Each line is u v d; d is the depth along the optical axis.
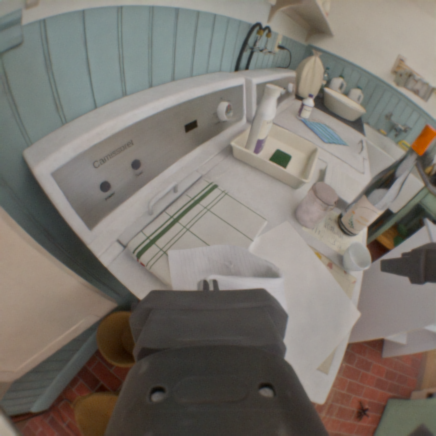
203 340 0.079
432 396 0.401
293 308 0.314
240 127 0.667
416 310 0.551
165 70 0.407
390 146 1.260
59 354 0.535
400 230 1.605
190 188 0.447
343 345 0.275
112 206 0.346
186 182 0.452
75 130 0.255
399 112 1.095
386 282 0.866
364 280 1.095
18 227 0.127
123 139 0.315
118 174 0.334
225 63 0.587
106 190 0.318
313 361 0.255
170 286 0.279
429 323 0.439
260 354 0.062
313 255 0.387
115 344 0.806
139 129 0.336
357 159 0.708
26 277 0.149
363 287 1.069
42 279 0.173
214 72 0.574
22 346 0.184
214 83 0.468
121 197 0.358
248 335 0.091
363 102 1.261
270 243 0.390
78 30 0.172
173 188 0.442
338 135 0.823
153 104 0.340
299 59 1.267
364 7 0.658
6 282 0.127
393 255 0.903
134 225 0.362
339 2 0.744
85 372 0.720
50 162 0.213
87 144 0.258
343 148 0.738
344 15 0.813
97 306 0.323
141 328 0.118
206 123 0.503
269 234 0.403
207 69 0.538
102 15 0.183
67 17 0.136
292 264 0.368
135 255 0.299
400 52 0.752
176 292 0.137
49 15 0.108
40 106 0.207
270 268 0.265
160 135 0.387
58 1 0.099
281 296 0.255
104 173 0.306
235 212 0.381
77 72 0.230
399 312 0.655
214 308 0.120
